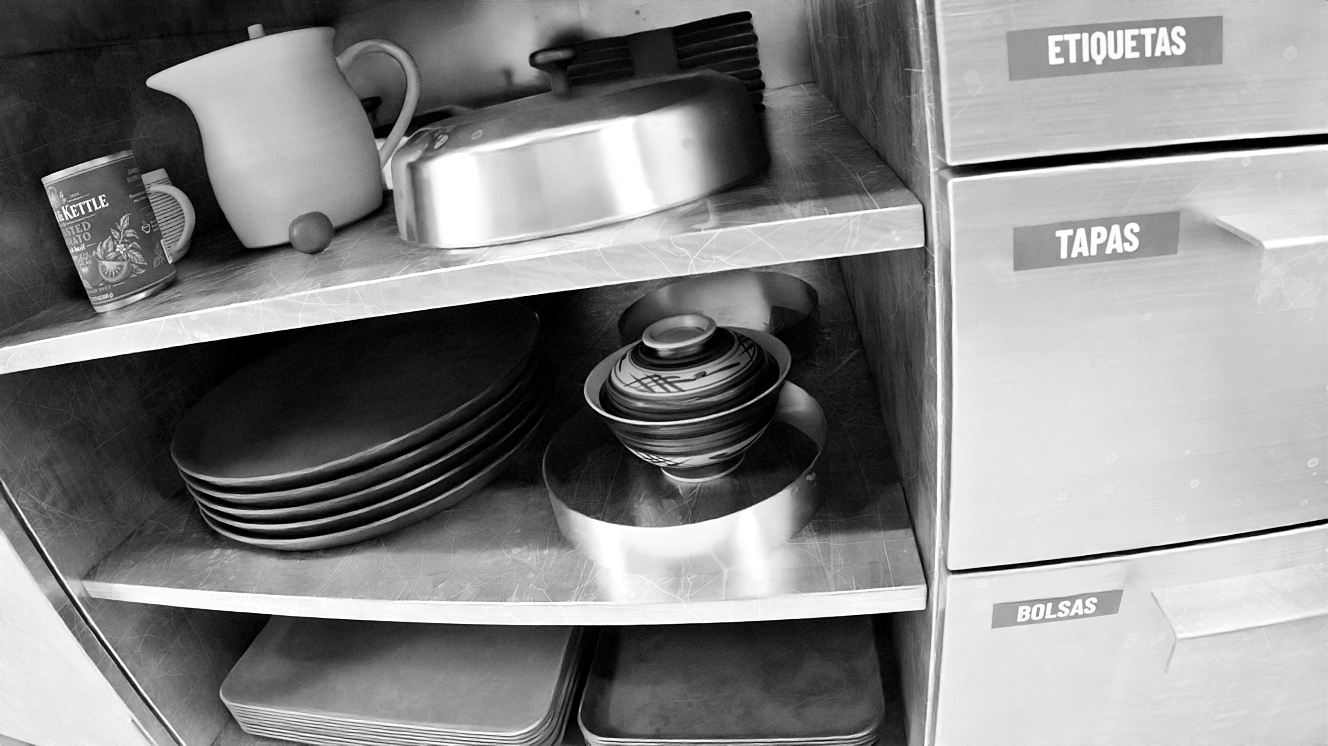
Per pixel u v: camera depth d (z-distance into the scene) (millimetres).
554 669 608
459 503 544
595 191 349
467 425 523
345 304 353
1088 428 287
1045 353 276
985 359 281
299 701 611
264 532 505
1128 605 326
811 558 419
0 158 478
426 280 341
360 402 605
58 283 532
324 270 392
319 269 397
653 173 355
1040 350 276
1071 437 290
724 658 615
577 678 625
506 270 332
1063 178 246
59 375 526
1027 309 269
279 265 437
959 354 282
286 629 708
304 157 474
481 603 434
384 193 654
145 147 637
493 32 912
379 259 387
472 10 902
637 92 362
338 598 458
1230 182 234
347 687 623
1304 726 352
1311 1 201
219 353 724
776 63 881
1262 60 214
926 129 269
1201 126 228
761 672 592
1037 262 260
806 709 547
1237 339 259
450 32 918
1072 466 296
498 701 587
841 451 516
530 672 613
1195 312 258
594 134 343
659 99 359
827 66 670
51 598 490
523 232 354
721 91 383
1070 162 248
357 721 563
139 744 566
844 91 551
